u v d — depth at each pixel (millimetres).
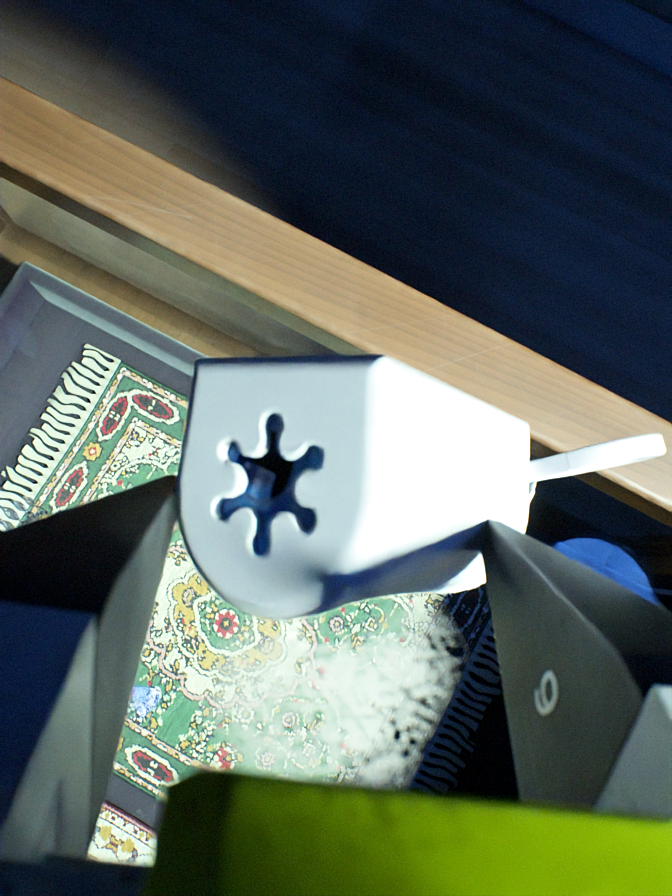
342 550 101
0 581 77
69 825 74
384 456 101
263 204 1305
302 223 1304
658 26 1297
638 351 1301
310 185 1315
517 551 119
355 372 103
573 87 1371
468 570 142
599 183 1345
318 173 1319
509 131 1351
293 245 350
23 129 352
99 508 106
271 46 1351
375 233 1308
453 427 122
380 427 101
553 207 1333
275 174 1315
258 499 115
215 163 1312
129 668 99
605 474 343
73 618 70
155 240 349
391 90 1351
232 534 112
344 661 325
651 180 1351
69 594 77
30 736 57
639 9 1295
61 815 69
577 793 87
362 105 1343
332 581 102
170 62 1336
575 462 159
